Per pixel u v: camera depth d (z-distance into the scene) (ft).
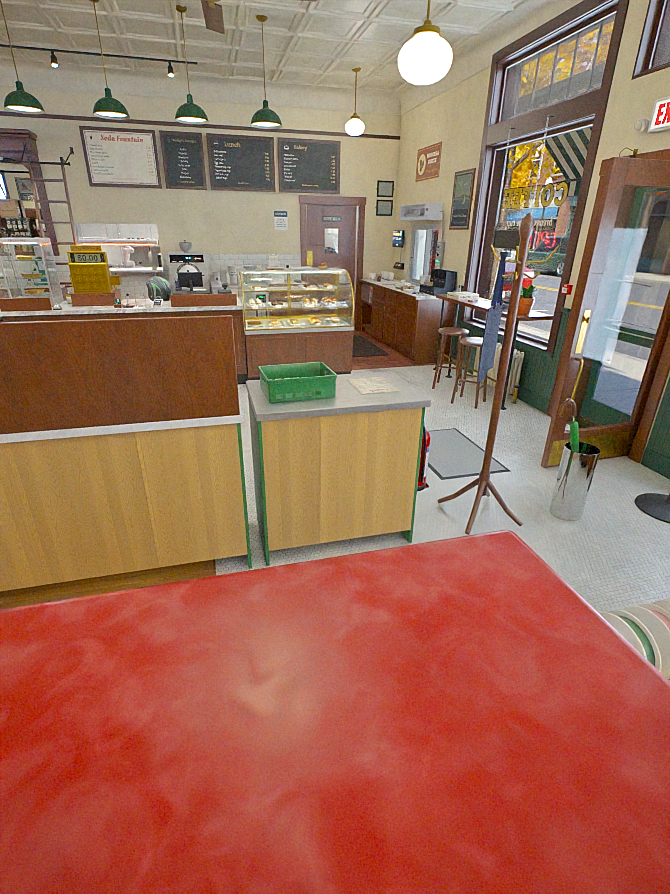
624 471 12.009
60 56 18.898
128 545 7.605
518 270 7.929
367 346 24.525
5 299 15.125
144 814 0.676
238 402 7.011
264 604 1.056
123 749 0.760
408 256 25.086
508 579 1.141
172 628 0.990
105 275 16.278
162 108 21.629
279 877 0.612
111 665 0.905
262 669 0.900
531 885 0.607
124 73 20.476
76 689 0.857
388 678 0.885
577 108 13.252
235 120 22.525
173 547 7.834
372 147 24.511
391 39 16.838
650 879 0.614
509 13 14.568
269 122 15.927
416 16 14.982
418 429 8.103
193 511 7.650
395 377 9.018
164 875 0.612
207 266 24.857
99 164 21.782
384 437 7.994
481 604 1.063
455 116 19.382
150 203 23.041
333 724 0.802
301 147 23.571
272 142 23.150
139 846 0.641
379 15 14.879
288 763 0.742
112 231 40.533
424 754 0.757
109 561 7.637
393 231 25.900
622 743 0.777
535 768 0.740
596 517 10.055
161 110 21.650
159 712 0.818
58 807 0.683
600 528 9.682
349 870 0.619
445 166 20.532
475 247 19.001
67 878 0.609
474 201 18.555
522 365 16.730
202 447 7.230
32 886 0.601
